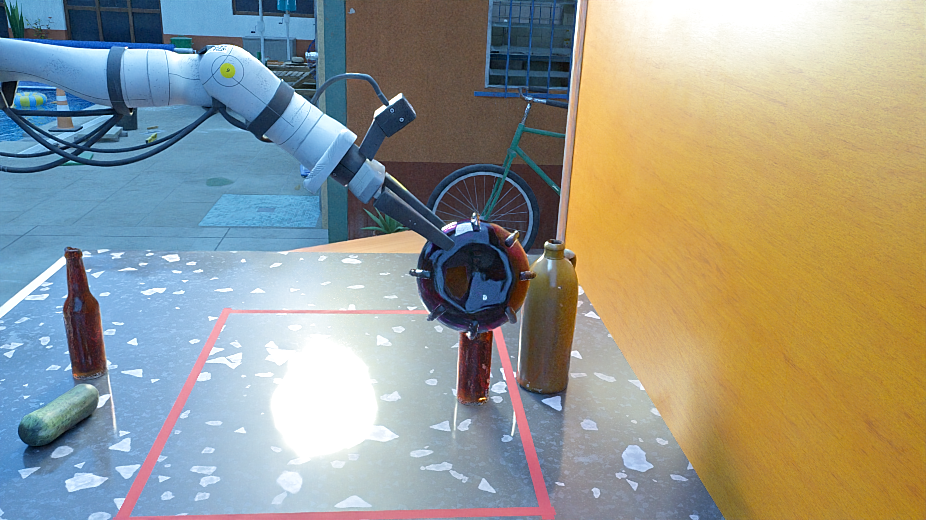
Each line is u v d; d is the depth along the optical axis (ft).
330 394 4.360
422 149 14.628
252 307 5.474
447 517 3.388
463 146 14.681
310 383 4.470
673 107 4.155
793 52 2.913
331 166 2.990
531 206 13.569
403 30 13.825
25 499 3.387
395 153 14.608
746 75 3.299
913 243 2.231
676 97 4.113
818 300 2.722
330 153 2.978
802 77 2.847
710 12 3.683
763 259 3.128
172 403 4.197
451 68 14.141
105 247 14.533
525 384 4.495
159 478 3.566
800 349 2.838
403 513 3.400
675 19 4.142
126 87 2.901
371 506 3.438
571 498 3.555
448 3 13.732
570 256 4.378
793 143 2.904
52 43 40.554
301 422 4.070
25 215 16.214
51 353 4.688
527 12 33.292
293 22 47.033
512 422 4.160
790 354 2.909
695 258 3.829
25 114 2.966
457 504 3.478
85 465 3.637
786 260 2.946
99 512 3.325
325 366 4.677
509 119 14.578
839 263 2.597
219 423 4.028
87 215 16.404
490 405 4.320
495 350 4.985
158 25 46.783
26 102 31.564
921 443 2.189
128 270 6.056
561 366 4.432
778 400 2.995
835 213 2.624
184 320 5.218
